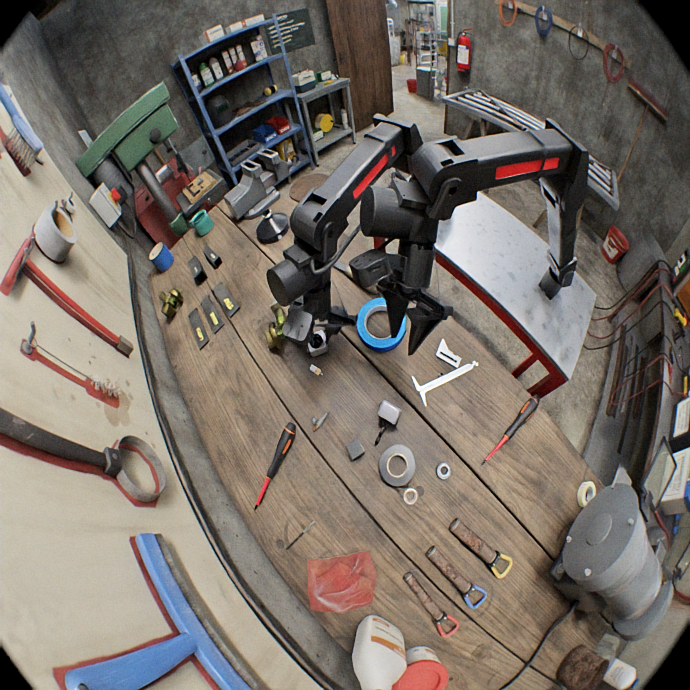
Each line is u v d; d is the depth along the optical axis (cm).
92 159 53.7
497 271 56.4
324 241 35.8
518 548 33.8
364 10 149.4
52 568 5.7
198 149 180.9
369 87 238.6
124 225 89.5
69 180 40.8
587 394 112.3
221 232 86.8
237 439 54.2
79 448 16.6
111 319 41.7
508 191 195.0
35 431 10.7
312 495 47.0
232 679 11.5
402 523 41.9
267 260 74.6
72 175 43.7
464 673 23.5
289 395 56.3
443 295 161.1
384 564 39.1
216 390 60.1
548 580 28.0
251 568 36.2
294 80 176.9
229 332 66.5
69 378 21.3
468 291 158.9
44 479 10.2
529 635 23.1
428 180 24.6
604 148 95.4
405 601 35.0
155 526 22.9
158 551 18.7
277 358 60.5
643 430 69.9
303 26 148.0
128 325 48.9
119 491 20.8
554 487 36.4
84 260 38.0
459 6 102.3
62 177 33.4
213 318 69.0
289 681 16.9
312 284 40.5
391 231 29.9
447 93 205.7
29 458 9.3
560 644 17.6
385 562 39.3
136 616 10.7
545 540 32.4
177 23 78.7
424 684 21.3
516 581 30.8
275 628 24.6
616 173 97.6
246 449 52.9
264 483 48.3
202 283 77.2
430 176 24.1
